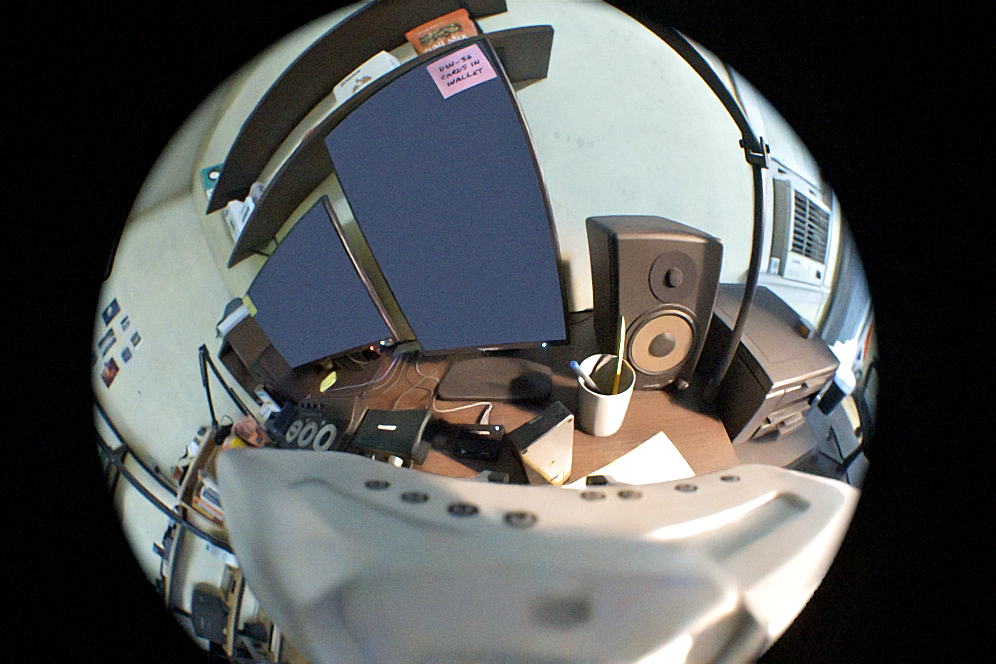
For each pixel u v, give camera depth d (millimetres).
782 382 112
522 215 246
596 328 440
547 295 325
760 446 182
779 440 154
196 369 537
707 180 221
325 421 494
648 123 186
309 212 264
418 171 220
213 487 430
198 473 389
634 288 221
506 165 199
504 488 66
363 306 419
